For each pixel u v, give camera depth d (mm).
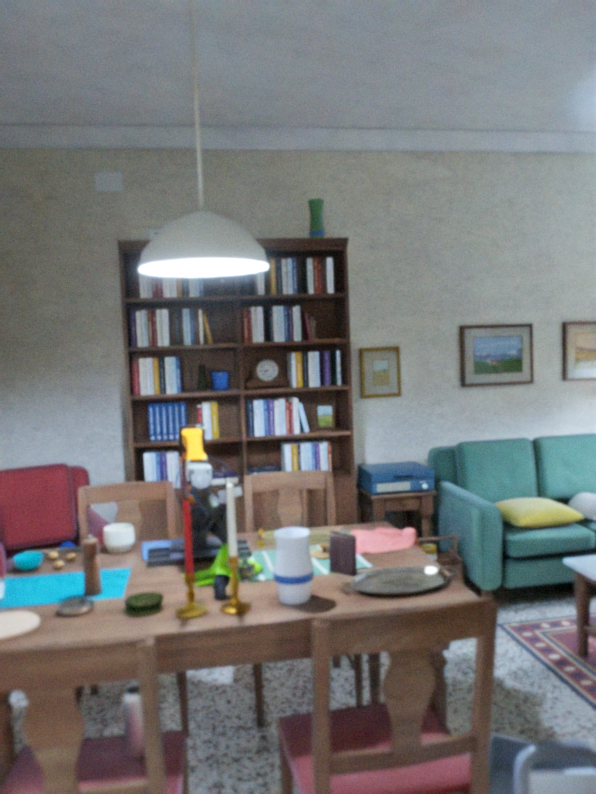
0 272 3985
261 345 3964
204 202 4152
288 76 3345
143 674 1336
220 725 2698
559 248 4552
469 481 4254
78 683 1312
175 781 1624
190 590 1865
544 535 3687
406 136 4290
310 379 4039
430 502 4071
